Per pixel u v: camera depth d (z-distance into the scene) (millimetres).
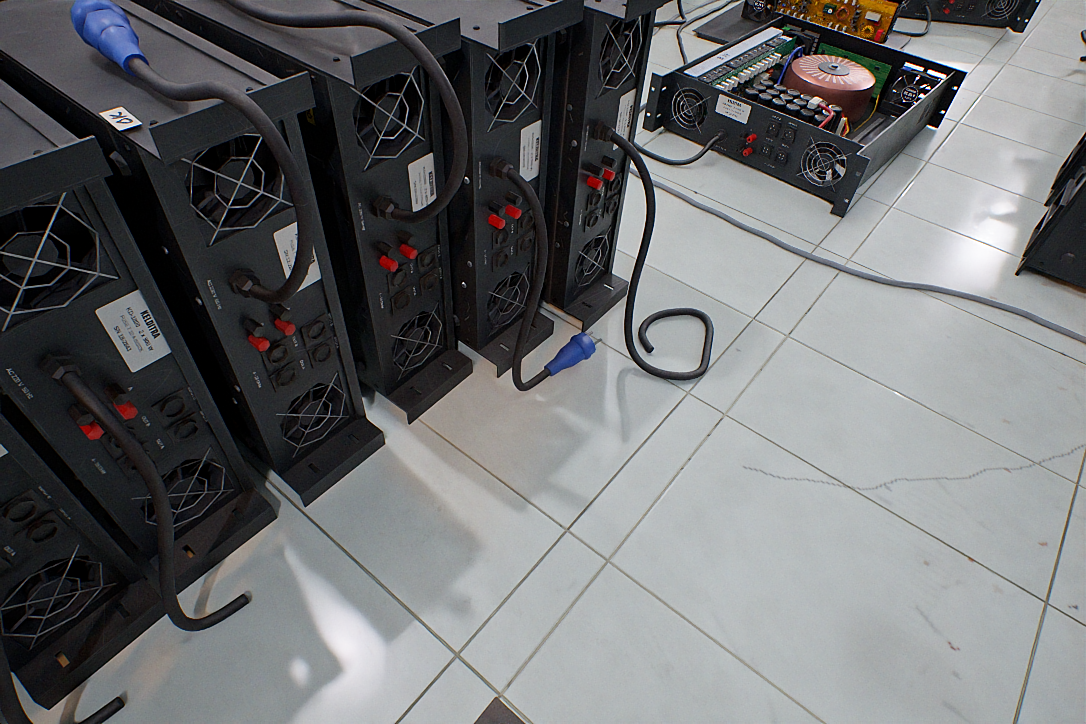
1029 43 2081
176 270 602
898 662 726
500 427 920
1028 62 1969
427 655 704
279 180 607
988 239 1308
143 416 628
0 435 515
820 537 828
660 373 993
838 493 875
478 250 847
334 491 836
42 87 557
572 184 891
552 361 982
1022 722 690
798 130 1331
